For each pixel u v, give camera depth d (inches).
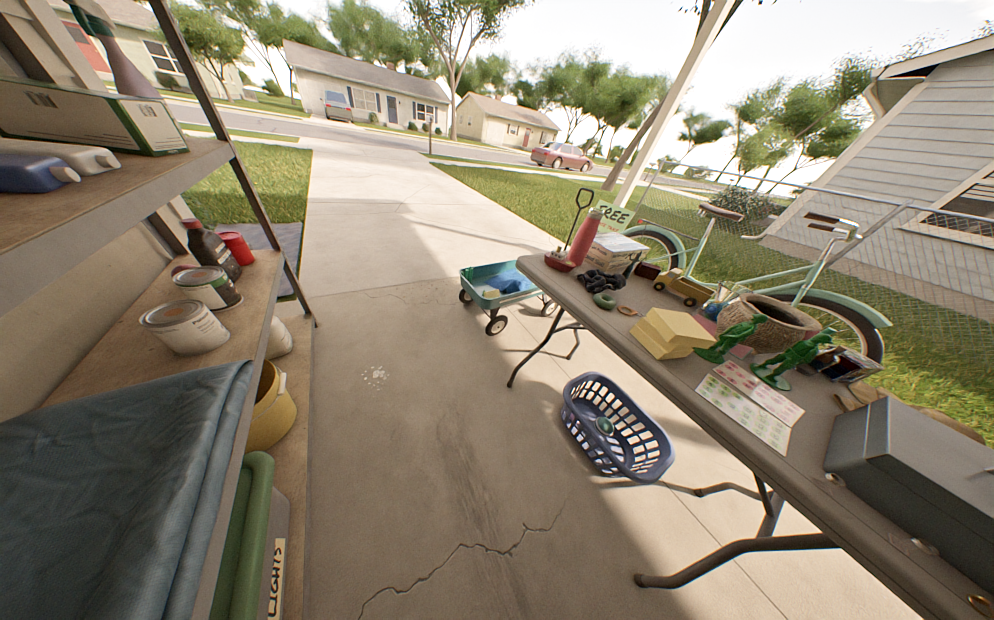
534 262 34.54
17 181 11.89
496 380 50.25
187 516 13.32
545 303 67.63
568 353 60.34
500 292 61.01
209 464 15.79
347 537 28.61
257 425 27.75
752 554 33.50
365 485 32.82
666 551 32.28
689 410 18.66
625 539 32.61
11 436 14.87
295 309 57.51
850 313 48.58
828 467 15.17
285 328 43.44
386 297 66.83
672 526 34.64
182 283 24.93
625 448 42.55
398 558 27.91
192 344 22.64
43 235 9.96
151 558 11.52
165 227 33.39
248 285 32.77
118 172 16.52
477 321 64.74
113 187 14.48
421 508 31.82
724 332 22.00
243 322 27.55
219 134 30.51
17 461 14.40
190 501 13.70
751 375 21.81
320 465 33.81
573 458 40.06
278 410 30.23
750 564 32.59
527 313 71.43
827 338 18.48
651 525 34.34
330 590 25.32
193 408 17.33
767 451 15.85
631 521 34.34
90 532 13.49
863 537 12.68
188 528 13.45
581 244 33.37
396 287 71.44
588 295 29.17
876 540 12.63
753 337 22.06
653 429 38.73
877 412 16.44
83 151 15.14
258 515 19.23
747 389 20.24
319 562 26.73
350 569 26.68
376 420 39.92
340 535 28.65
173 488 13.53
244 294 31.24
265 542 18.95
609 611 27.22
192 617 12.17
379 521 30.17
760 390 20.40
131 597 10.57
